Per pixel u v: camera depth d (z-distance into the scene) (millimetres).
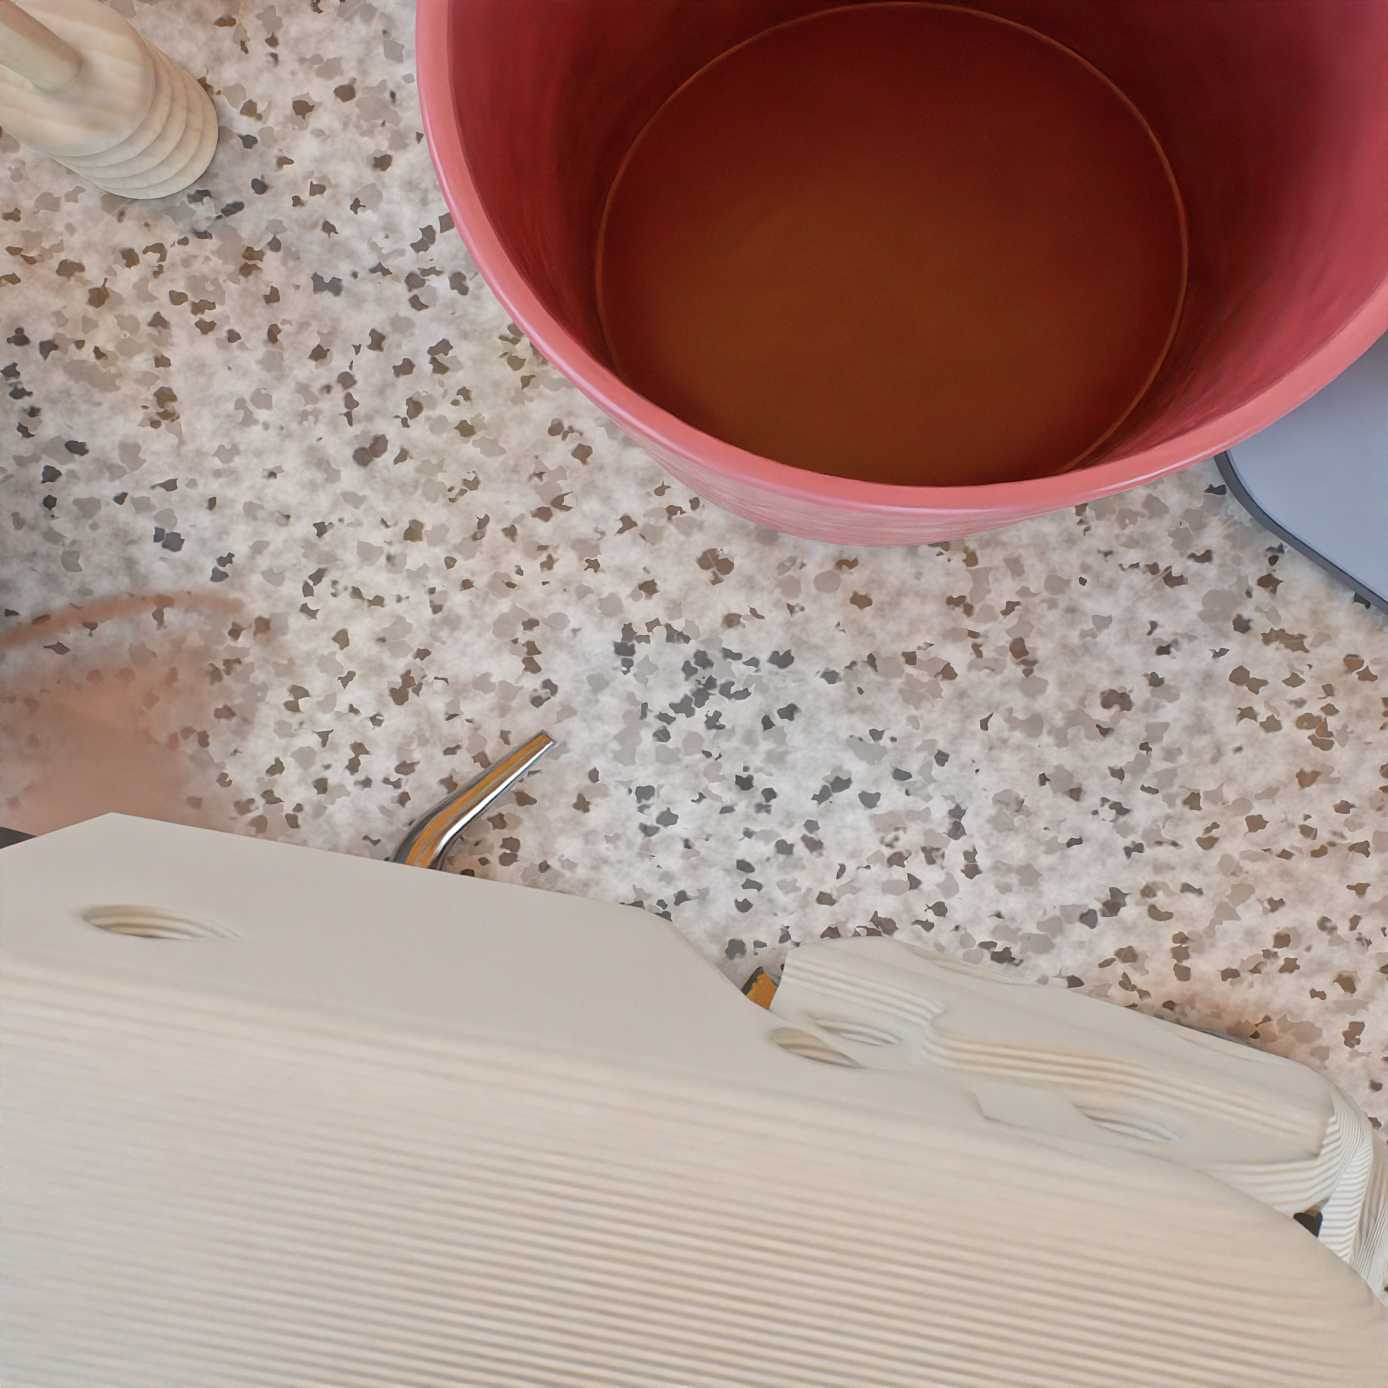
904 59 222
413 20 229
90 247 233
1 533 237
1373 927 231
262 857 65
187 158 224
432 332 232
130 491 236
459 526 233
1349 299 139
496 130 154
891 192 223
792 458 226
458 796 229
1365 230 148
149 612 237
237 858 64
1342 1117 60
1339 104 163
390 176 230
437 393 232
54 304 234
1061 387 224
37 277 234
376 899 62
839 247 224
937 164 223
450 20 134
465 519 233
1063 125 221
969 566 230
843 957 66
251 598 236
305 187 231
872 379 225
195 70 231
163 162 223
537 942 59
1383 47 151
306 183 231
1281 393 131
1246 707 229
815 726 233
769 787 234
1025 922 233
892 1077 50
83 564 237
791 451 226
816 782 233
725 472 135
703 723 234
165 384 234
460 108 136
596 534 232
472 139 140
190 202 232
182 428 235
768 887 235
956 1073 58
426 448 233
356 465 234
